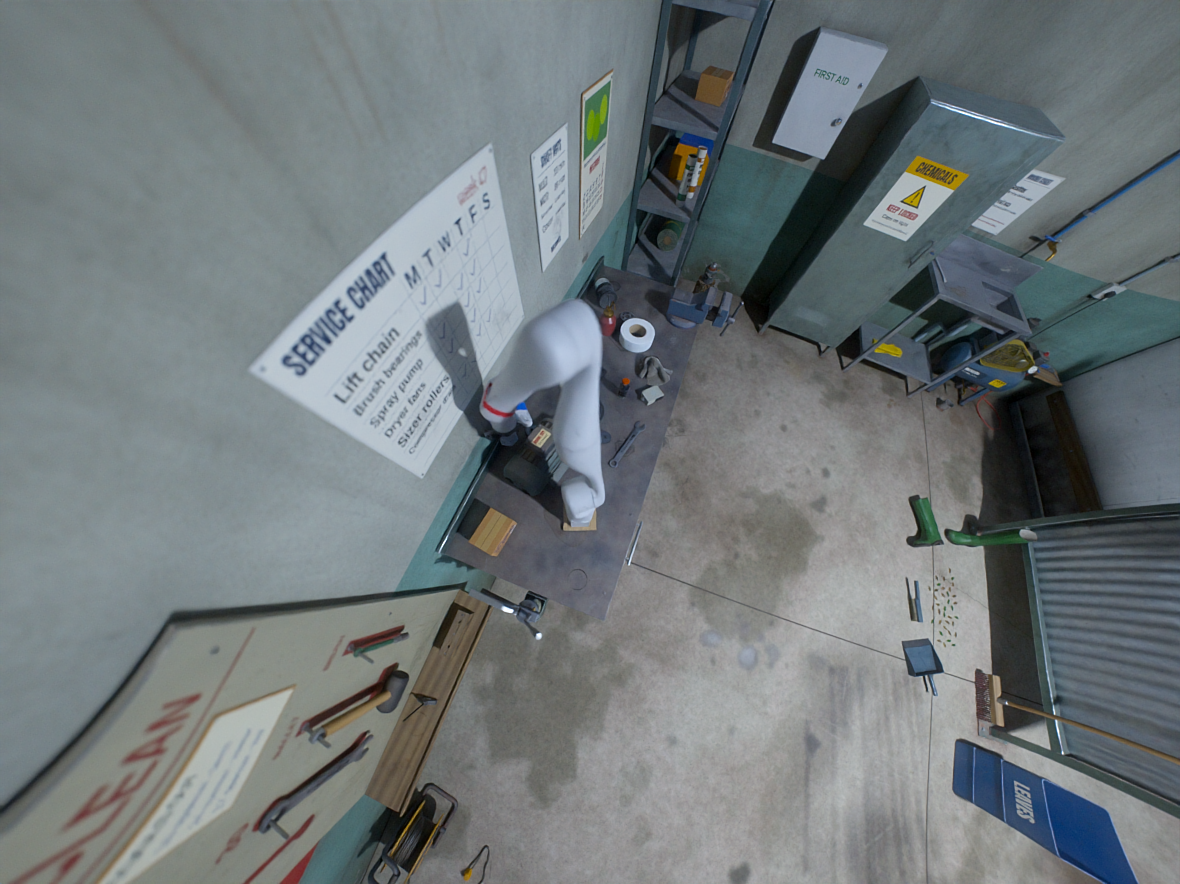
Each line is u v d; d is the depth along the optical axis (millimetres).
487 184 541
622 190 1366
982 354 1895
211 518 312
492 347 796
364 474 533
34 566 199
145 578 263
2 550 187
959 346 2190
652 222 2203
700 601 1766
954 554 1955
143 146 185
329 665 540
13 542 189
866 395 2428
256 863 477
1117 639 1268
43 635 213
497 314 758
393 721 915
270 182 260
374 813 1083
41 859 239
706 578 1817
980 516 2078
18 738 221
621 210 1477
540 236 811
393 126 346
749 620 1739
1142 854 1371
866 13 1191
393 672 764
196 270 235
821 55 1274
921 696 1609
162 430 248
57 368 183
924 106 1165
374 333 442
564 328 354
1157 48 1083
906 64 1265
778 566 1866
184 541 290
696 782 1424
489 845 1272
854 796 1411
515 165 603
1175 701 1122
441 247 501
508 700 1522
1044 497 2067
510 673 1570
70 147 165
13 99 152
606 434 1119
